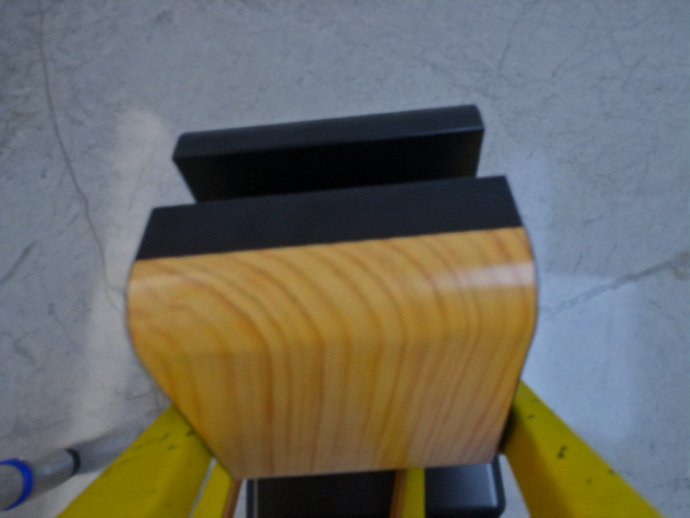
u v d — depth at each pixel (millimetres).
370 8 437
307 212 75
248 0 441
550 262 391
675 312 382
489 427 91
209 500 119
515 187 403
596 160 406
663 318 381
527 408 96
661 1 430
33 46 439
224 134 90
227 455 97
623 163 404
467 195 74
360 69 426
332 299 67
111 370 385
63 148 420
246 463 101
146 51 435
